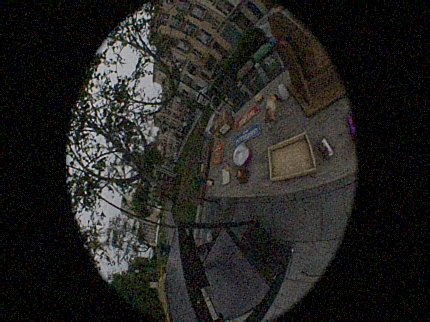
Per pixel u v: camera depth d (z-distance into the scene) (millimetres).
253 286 188
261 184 359
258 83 1222
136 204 16227
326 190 283
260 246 576
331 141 97
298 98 226
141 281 3377
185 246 288
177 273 214
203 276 207
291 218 538
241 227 1046
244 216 1082
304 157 200
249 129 533
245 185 445
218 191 648
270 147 335
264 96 472
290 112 283
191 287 130
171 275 266
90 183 927
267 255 471
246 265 294
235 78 2733
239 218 1142
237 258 361
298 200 537
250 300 137
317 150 154
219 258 465
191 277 165
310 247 232
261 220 839
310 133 185
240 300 168
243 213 1117
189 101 5206
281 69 825
